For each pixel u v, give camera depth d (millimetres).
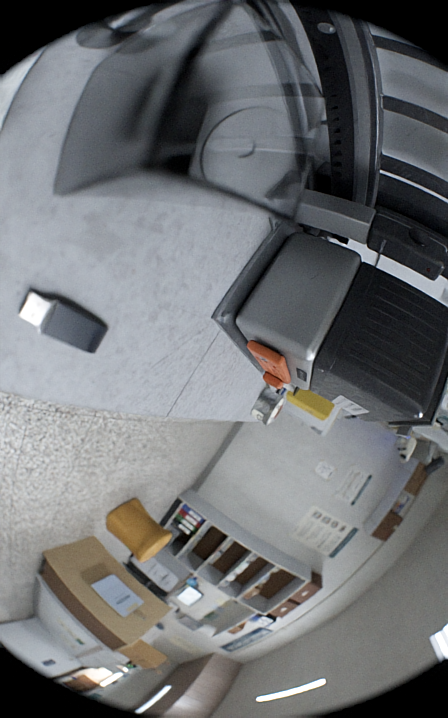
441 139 113
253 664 1226
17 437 529
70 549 912
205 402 300
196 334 209
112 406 160
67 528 903
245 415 521
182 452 1812
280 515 2259
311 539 2055
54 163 50
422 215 175
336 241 479
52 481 728
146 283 135
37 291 79
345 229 172
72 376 118
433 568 924
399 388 169
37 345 90
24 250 63
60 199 64
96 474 987
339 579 1741
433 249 126
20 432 537
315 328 202
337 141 123
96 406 145
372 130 97
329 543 1971
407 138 163
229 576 1910
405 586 1053
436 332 166
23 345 83
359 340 190
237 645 1601
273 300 222
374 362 181
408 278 478
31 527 644
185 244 143
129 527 1211
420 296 178
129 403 175
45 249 72
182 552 2148
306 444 2412
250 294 235
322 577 1824
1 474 478
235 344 281
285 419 2560
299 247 229
